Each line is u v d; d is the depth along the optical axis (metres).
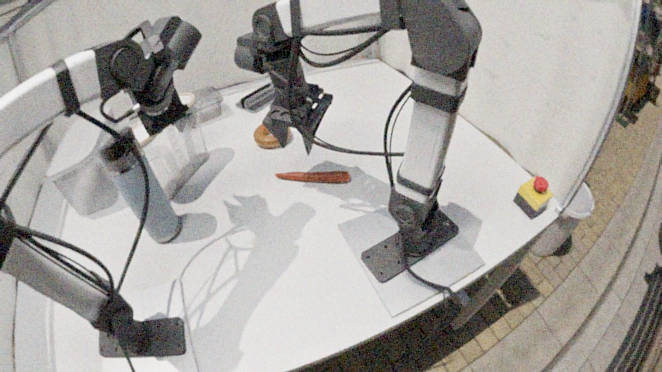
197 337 0.421
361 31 0.287
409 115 0.876
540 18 0.485
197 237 0.573
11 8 1.312
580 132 0.496
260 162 0.735
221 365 0.389
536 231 0.550
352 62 1.187
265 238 0.571
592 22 0.355
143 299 0.454
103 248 0.541
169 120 0.417
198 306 0.463
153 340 0.390
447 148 0.368
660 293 0.848
